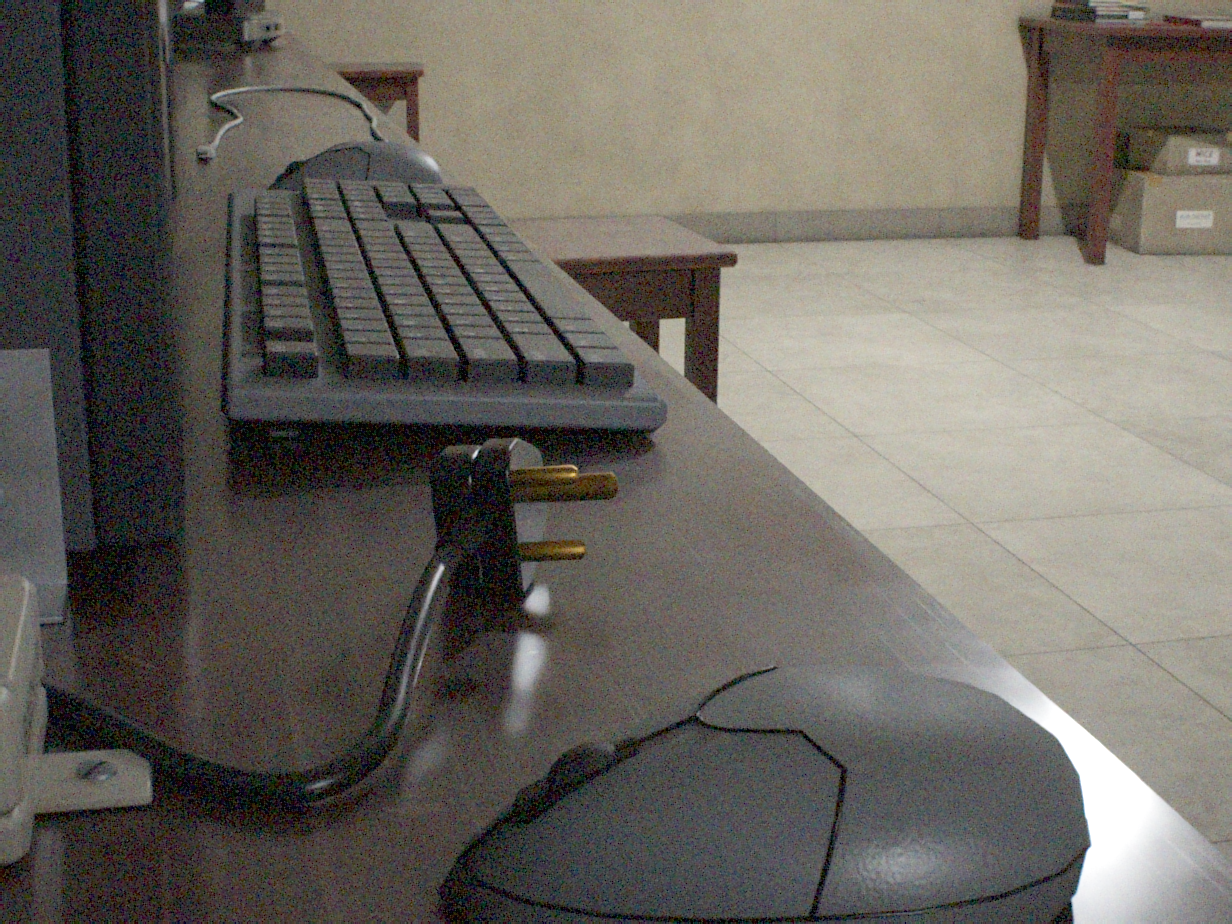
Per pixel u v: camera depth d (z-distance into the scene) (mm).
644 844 291
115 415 446
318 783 342
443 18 5775
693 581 466
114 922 303
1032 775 297
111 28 420
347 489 539
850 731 294
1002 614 2873
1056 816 298
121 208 432
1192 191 6049
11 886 314
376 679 404
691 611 445
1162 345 4753
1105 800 349
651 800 294
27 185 427
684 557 483
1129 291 5464
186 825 337
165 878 318
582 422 585
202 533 499
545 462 567
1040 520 3331
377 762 352
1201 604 2918
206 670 407
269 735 375
